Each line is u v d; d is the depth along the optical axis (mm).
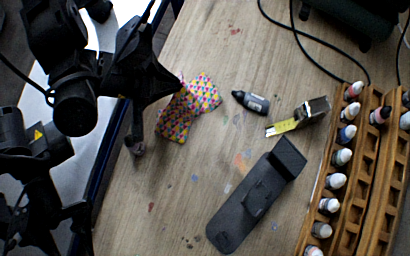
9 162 265
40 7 272
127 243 481
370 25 461
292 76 532
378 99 445
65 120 283
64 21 285
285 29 560
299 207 469
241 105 527
